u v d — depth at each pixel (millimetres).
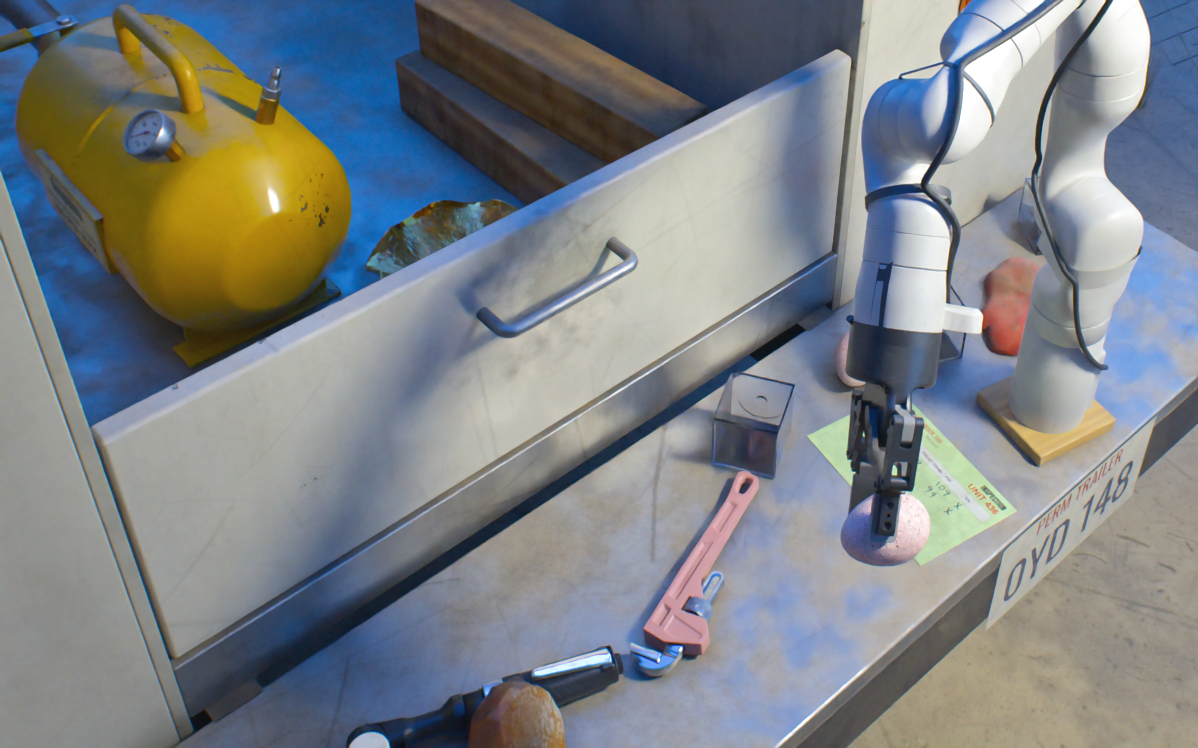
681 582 1502
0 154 1888
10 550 1123
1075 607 2193
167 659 1306
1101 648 2139
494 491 1544
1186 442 2473
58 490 1128
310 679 1407
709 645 1464
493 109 1884
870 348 1147
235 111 1547
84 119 1563
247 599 1351
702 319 1686
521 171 1840
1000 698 2063
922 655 1558
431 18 1911
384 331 1313
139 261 1484
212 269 1490
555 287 1461
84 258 1742
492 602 1489
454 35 1894
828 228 1795
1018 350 1816
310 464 1325
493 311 1409
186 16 2174
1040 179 1550
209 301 1515
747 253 1688
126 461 1169
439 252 1344
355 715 1380
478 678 1419
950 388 1769
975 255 1971
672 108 1758
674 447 1668
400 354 1342
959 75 1138
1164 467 2426
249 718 1371
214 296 1510
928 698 2056
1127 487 1820
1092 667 2112
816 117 1657
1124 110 1421
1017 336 1815
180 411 1185
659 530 1574
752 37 1783
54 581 1169
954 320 1198
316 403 1294
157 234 1470
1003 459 1684
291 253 1538
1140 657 2131
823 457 1670
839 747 1506
